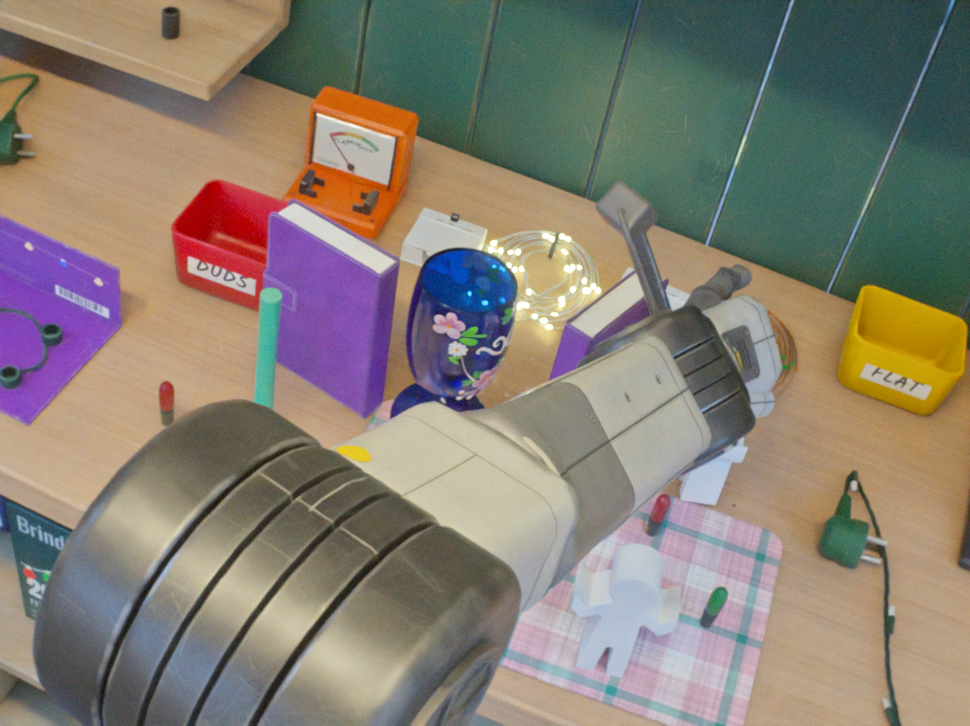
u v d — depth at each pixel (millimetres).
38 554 1220
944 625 976
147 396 1008
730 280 887
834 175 1149
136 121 1239
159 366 1031
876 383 1119
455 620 311
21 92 1245
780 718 898
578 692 887
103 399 998
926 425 1124
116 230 1130
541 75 1199
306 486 331
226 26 1189
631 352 599
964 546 1020
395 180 1182
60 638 319
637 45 1142
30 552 1223
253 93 1297
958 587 1004
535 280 1170
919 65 1052
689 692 900
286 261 975
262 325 934
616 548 977
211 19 1194
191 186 1185
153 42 1155
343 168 1190
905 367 1096
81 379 1008
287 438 347
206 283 1080
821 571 995
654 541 987
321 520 322
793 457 1073
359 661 300
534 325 1131
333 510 325
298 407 1025
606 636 869
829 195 1163
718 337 745
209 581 309
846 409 1122
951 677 943
